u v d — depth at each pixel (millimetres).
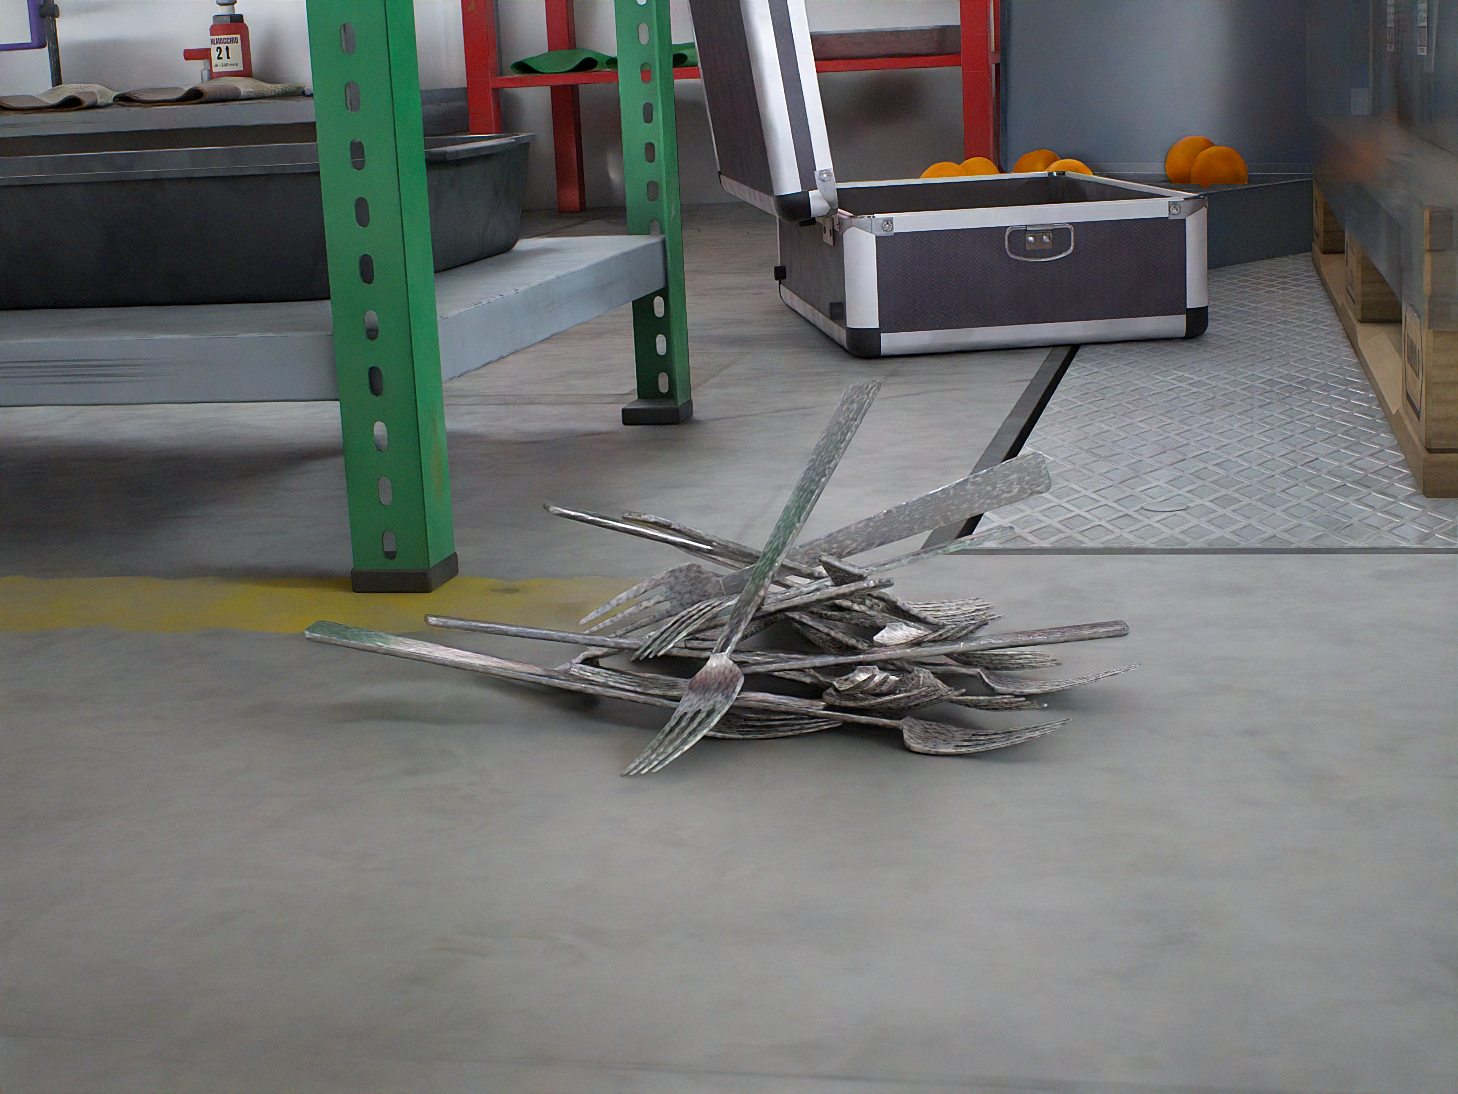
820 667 813
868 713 795
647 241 1440
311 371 1040
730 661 792
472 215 1327
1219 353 1690
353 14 995
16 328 1116
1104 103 2643
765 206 1802
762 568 820
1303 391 1497
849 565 780
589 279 1307
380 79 999
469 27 3181
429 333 1045
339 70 1002
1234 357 1666
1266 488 1190
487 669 818
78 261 1186
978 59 3040
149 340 1054
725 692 785
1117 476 1242
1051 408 1479
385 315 1021
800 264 2002
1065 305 1753
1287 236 2372
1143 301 1759
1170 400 1487
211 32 3622
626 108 1485
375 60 997
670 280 1468
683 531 831
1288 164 2485
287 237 1157
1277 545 1058
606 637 831
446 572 1063
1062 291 1750
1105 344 1770
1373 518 1105
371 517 1044
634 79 1480
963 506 916
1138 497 1183
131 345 1056
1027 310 1750
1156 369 1626
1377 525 1089
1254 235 2328
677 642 878
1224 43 2520
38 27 3522
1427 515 1106
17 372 1072
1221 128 2538
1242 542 1068
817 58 3155
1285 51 2468
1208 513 1136
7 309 1210
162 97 3265
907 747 777
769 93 1694
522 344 1190
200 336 1048
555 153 3594
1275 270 2243
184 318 1121
